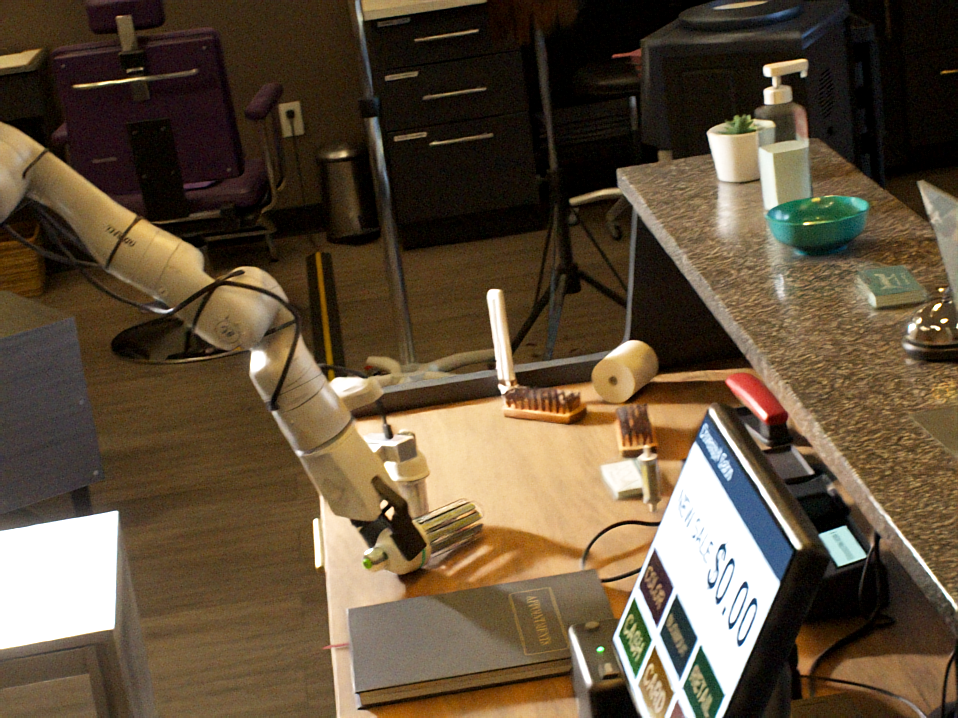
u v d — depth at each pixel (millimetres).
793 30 4313
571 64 7281
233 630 4294
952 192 6741
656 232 2737
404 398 3054
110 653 2570
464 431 2937
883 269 2318
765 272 2432
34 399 4723
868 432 1910
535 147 7179
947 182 6867
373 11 6635
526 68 7272
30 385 4711
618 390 2953
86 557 2791
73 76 5843
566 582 2359
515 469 2771
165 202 5995
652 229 2768
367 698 2181
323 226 7389
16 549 2853
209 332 2339
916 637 2161
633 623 1749
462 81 6789
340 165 7092
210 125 5895
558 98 7311
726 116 4420
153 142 5914
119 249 2331
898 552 1704
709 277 2444
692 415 2873
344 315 6358
